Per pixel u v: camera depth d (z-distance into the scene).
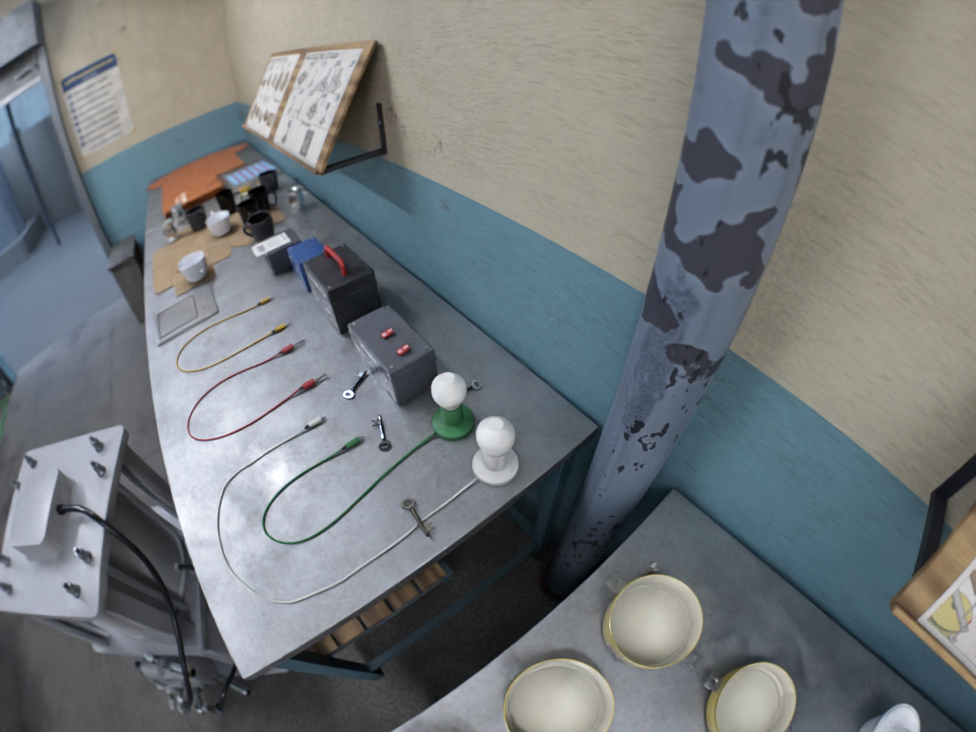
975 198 0.176
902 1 0.137
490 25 0.498
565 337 0.756
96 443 0.608
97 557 0.462
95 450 0.614
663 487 0.733
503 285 0.830
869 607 0.417
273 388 0.822
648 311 0.438
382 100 0.825
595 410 0.792
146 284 1.128
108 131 1.620
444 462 0.716
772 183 0.271
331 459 0.711
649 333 0.444
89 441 0.630
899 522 0.350
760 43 0.201
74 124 1.394
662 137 0.418
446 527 0.632
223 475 0.668
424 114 0.738
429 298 1.031
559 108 0.504
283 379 0.840
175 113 1.918
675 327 0.406
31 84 0.944
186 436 0.721
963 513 0.263
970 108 0.142
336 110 0.782
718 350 0.413
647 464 0.581
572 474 0.991
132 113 1.685
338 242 1.236
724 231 0.315
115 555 0.547
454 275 0.966
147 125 1.816
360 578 0.564
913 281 0.264
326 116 0.812
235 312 1.002
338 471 0.694
